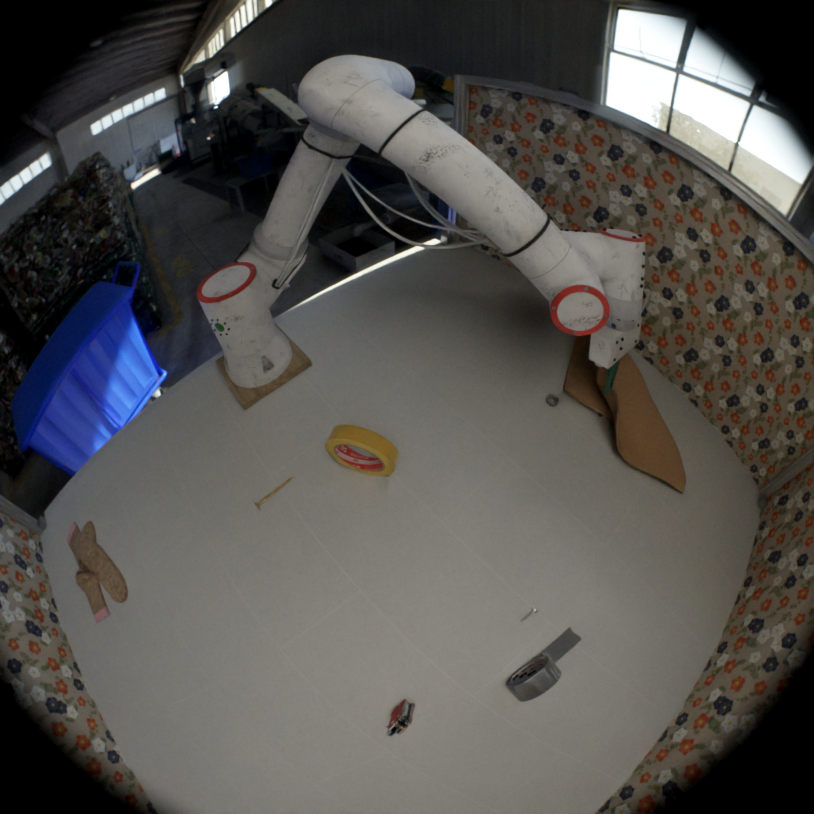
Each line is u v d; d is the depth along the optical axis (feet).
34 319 3.637
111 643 1.061
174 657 1.147
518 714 1.035
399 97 0.751
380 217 7.822
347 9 8.756
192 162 21.748
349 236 8.563
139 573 1.418
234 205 11.676
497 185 0.929
